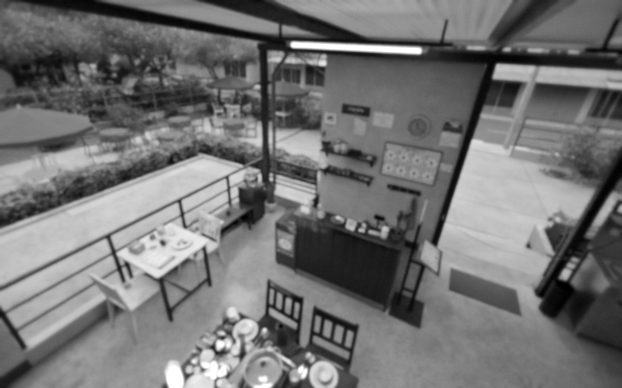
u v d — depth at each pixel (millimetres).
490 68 3074
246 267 3996
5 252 4044
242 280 3773
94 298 3147
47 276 3679
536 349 3071
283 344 2184
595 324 3027
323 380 1971
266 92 4627
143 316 3214
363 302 3520
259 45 4312
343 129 4321
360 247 3213
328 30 2678
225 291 3592
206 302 3427
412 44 2063
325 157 4669
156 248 3170
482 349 3042
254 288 3658
